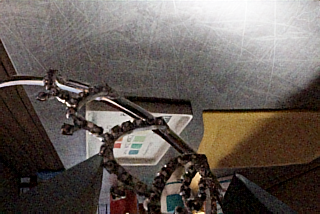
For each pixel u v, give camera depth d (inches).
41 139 109.57
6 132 100.54
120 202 34.11
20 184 154.19
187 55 10.84
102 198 40.74
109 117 15.63
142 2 8.11
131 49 10.38
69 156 22.25
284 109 15.38
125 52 10.54
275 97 14.14
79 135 18.31
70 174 2.20
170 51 10.58
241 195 2.68
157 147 20.75
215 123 16.88
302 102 14.60
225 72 12.00
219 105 15.05
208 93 13.79
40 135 105.69
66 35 9.36
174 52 10.64
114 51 10.45
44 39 9.44
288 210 2.21
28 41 9.44
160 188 2.66
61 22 8.71
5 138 105.87
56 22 8.69
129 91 13.40
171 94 13.82
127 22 8.96
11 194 138.52
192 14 8.65
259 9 8.29
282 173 30.75
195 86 13.14
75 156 22.33
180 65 11.49
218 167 26.52
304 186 27.73
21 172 153.12
